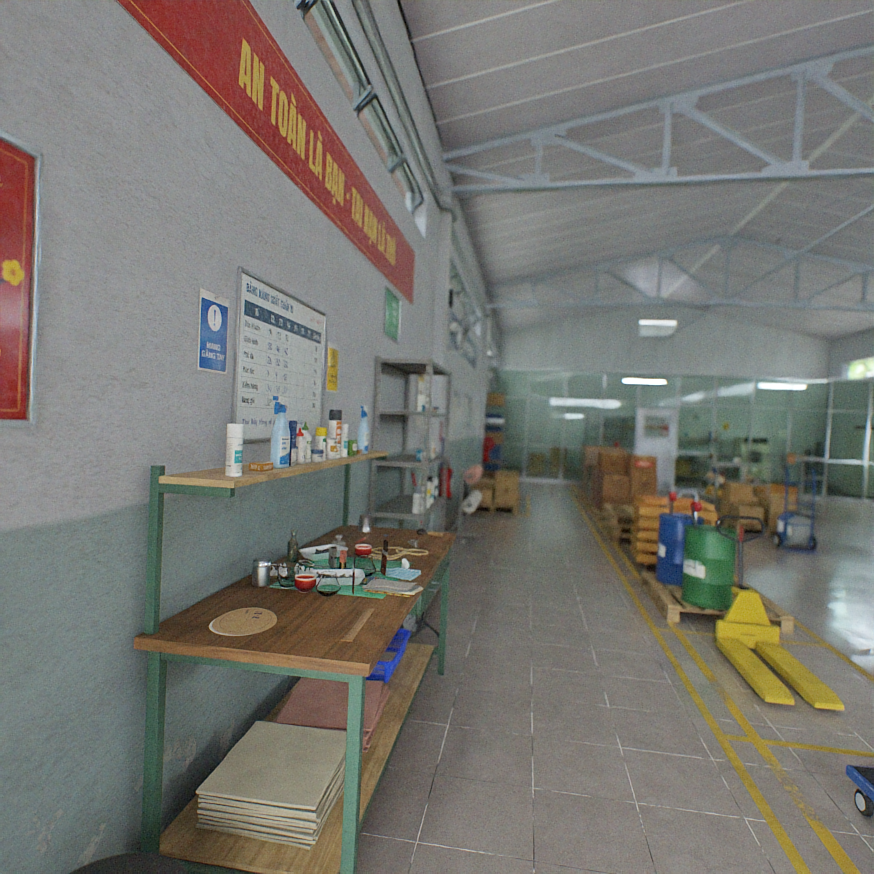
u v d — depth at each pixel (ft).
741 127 24.979
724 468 36.894
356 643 5.836
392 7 14.162
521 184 22.195
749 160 28.778
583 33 17.028
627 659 12.983
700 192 32.130
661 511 20.540
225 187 7.077
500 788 8.174
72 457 4.911
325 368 10.843
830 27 18.858
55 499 4.756
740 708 10.917
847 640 14.910
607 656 13.098
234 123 7.207
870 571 22.954
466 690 11.106
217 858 5.883
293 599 7.119
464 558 21.815
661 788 8.354
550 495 42.884
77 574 5.034
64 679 4.950
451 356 27.777
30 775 4.651
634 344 64.456
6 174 4.144
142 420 5.778
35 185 4.381
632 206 32.486
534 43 17.098
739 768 8.944
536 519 31.653
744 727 10.205
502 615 15.548
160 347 5.998
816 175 20.458
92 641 5.254
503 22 15.992
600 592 18.177
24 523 4.472
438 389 22.414
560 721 10.111
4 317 4.187
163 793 6.453
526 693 11.101
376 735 8.301
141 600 5.906
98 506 5.241
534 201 29.258
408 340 17.966
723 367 63.069
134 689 5.869
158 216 5.859
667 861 6.941
